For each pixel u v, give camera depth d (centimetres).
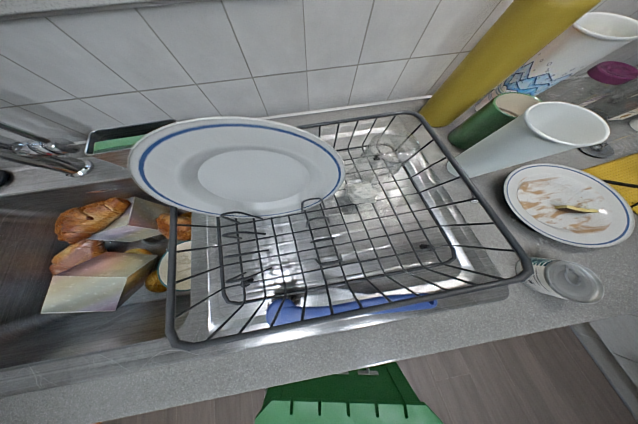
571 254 25.2
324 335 21.9
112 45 20.4
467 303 22.6
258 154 13.8
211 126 9.3
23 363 21.6
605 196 26.8
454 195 29.1
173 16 18.8
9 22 17.3
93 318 34.3
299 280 24.8
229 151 12.7
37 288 35.8
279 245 26.6
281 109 35.0
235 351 21.1
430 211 25.8
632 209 27.5
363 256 25.9
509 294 23.3
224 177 16.0
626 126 34.3
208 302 23.3
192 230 27.3
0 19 17.0
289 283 24.6
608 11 26.1
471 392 82.3
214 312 23.1
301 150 12.8
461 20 24.0
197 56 23.0
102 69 22.7
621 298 22.9
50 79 22.9
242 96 30.4
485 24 25.1
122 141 25.4
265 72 26.8
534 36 18.8
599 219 26.0
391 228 27.5
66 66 21.7
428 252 25.9
